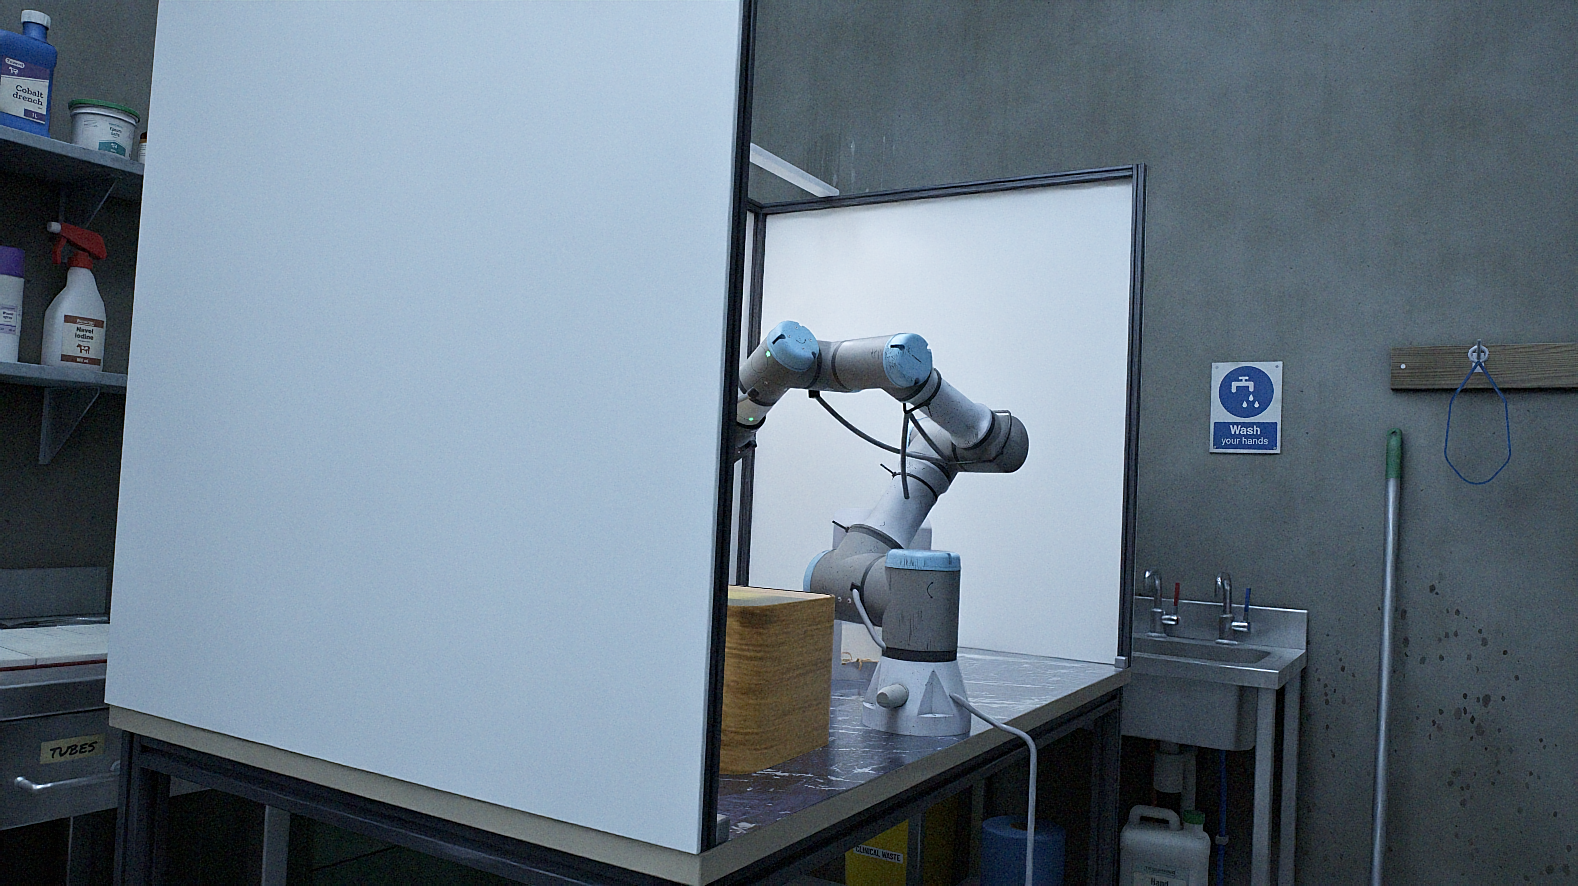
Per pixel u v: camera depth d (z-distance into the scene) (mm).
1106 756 1879
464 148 984
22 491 1809
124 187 1853
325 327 1066
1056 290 2018
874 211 2218
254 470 1108
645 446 860
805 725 1150
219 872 1775
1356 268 2562
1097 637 1940
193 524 1155
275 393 1099
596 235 899
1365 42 2582
